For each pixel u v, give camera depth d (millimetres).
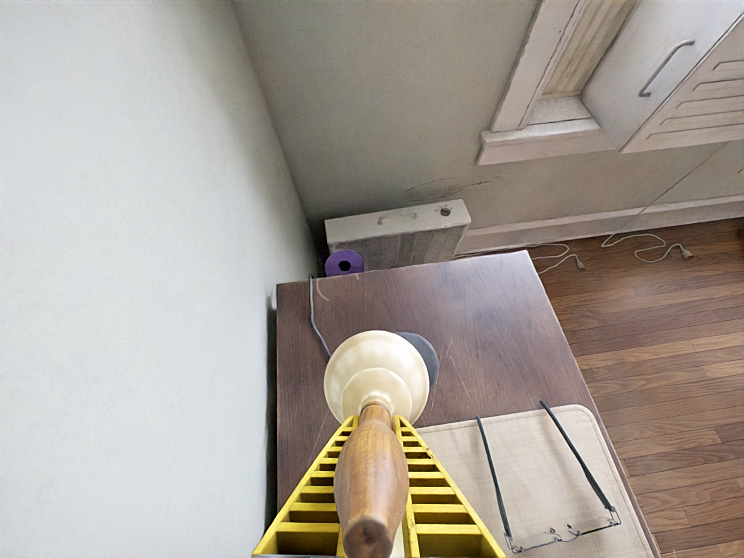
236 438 332
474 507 362
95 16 207
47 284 151
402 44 639
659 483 1066
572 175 1104
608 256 1481
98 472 165
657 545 990
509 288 493
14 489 126
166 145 273
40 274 148
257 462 380
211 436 283
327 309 487
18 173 144
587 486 367
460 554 96
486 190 1117
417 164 954
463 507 104
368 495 77
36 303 145
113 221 200
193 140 326
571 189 1181
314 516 104
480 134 870
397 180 1007
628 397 1195
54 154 164
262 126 643
